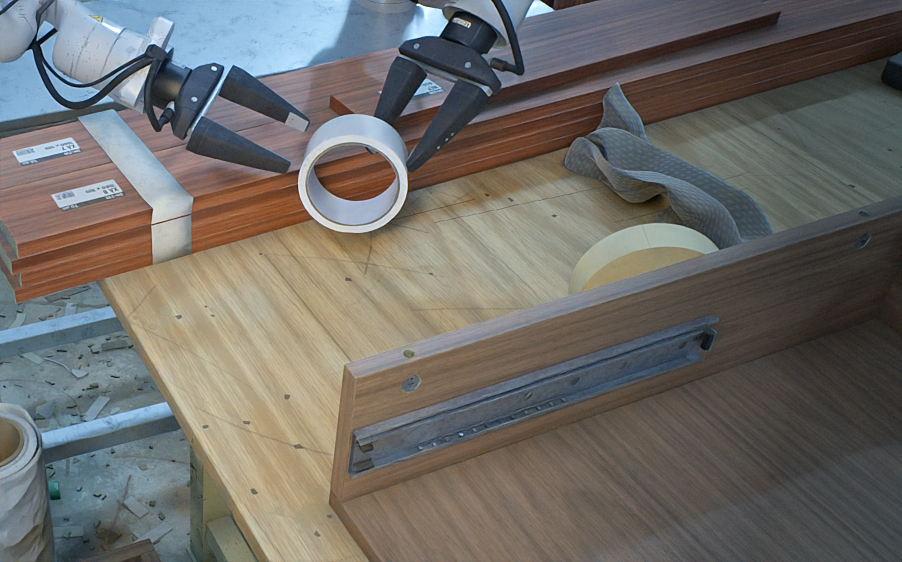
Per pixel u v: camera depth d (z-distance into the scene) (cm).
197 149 109.7
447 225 123.1
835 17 147.5
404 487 90.5
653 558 84.6
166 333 109.0
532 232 121.8
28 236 109.8
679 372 98.2
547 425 94.6
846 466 91.8
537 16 148.8
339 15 164.3
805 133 137.9
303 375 104.0
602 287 89.1
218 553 165.2
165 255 117.8
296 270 116.9
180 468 192.6
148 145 123.4
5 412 133.0
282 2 168.2
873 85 147.6
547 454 93.2
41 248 110.4
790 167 131.7
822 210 124.5
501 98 130.2
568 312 86.7
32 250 110.1
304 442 97.2
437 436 88.6
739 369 101.3
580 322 88.0
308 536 89.0
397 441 86.8
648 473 91.4
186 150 122.4
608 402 96.4
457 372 85.4
